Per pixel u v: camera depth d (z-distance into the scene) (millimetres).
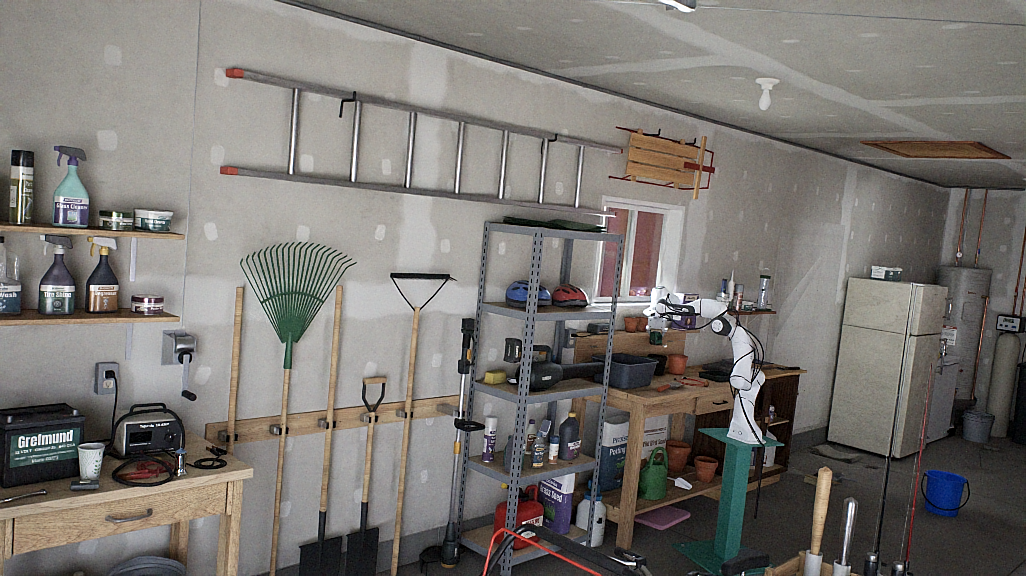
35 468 2561
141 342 3122
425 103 3917
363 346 3851
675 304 4818
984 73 3493
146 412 2956
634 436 4630
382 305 3896
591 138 4801
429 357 4146
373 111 3718
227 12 3187
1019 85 3660
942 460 7453
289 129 3438
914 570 4789
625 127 5010
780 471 6213
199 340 3283
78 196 2753
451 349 4244
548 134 4424
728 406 5242
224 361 3370
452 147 4071
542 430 4683
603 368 4655
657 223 10097
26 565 2939
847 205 7394
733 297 6190
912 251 8681
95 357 3012
